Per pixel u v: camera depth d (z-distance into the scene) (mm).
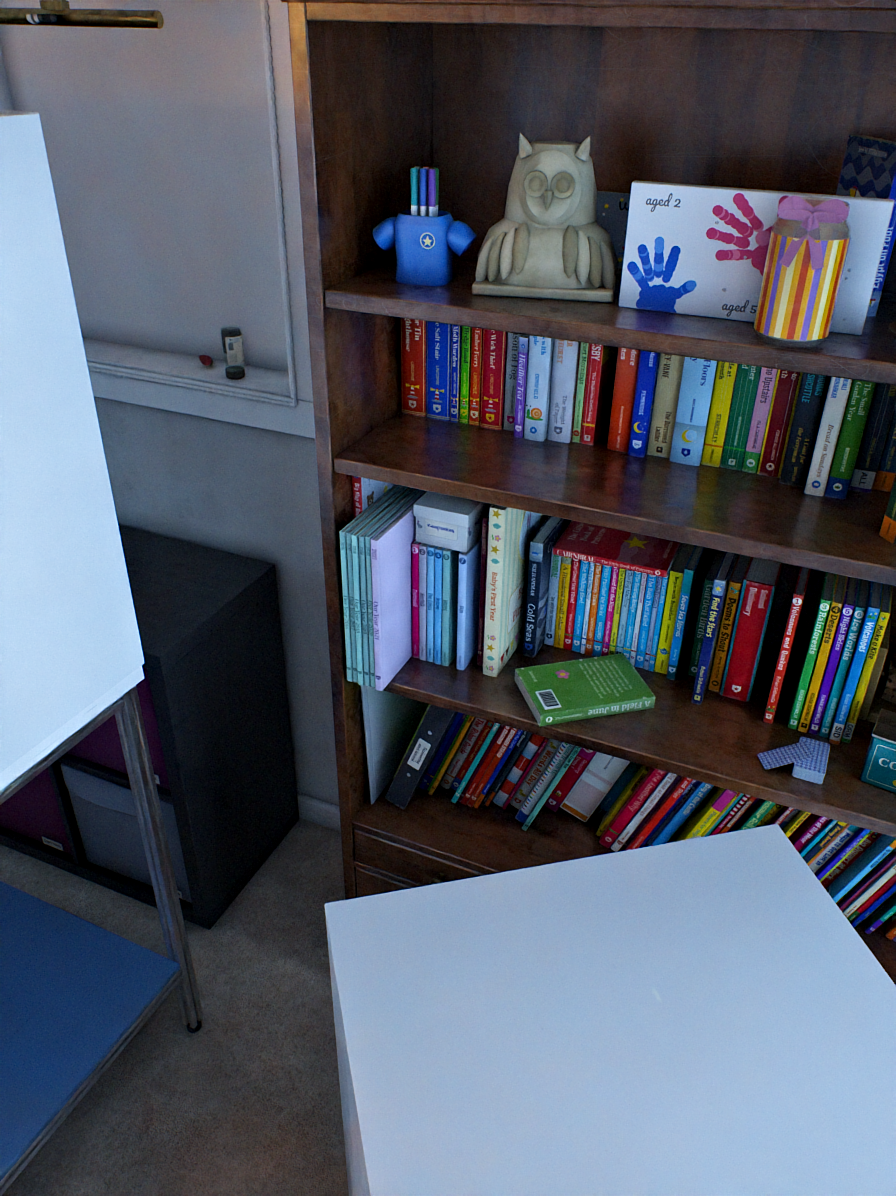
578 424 1459
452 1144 890
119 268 1996
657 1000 1025
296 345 1761
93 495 1284
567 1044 979
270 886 2266
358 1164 1014
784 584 1589
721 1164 878
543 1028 994
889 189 1129
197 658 1860
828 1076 954
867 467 1316
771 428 1341
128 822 2112
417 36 1354
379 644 1514
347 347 1372
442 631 1593
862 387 1233
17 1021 1702
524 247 1226
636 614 1582
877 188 1152
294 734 2329
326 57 1161
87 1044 1666
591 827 1794
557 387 1433
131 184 1884
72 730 1367
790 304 1057
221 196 1815
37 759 1316
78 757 2065
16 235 1076
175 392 1934
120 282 2012
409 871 1800
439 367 1501
